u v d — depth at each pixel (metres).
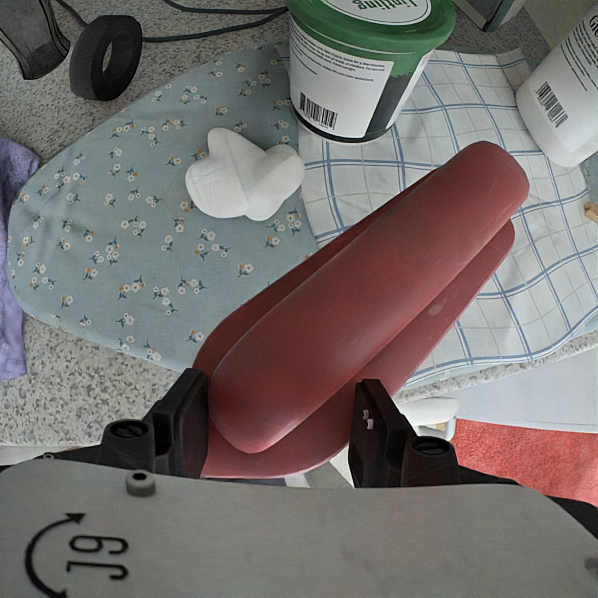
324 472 0.453
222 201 0.235
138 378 0.292
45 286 0.246
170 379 0.294
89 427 0.281
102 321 0.246
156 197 0.265
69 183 0.261
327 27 0.169
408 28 0.172
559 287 0.282
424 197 0.110
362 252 0.105
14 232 0.250
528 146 0.305
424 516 0.051
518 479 1.186
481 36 0.398
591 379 0.461
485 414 0.780
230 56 0.292
